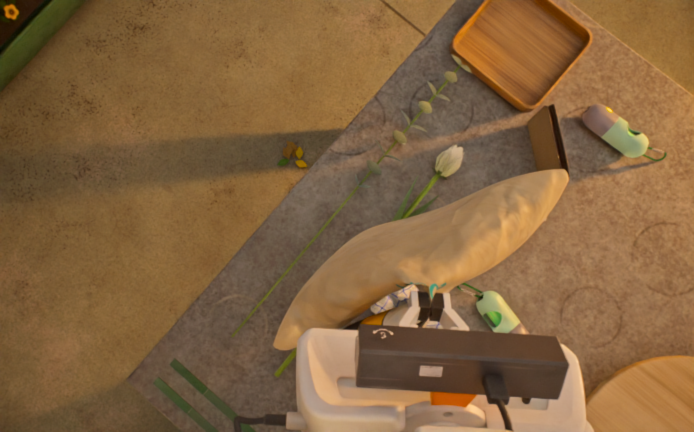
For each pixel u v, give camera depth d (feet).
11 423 5.986
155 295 6.133
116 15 6.491
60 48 6.446
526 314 3.194
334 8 6.504
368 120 3.321
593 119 3.205
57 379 6.035
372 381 1.253
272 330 3.183
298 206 3.263
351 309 1.876
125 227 6.217
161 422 5.985
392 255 1.799
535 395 1.272
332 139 6.330
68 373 6.042
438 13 6.497
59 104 6.373
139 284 6.146
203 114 6.362
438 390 1.265
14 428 5.981
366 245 2.017
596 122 3.205
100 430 5.977
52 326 6.097
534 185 1.885
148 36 6.464
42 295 6.134
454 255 1.722
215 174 6.284
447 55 3.366
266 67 6.424
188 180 6.276
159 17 6.490
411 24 6.483
